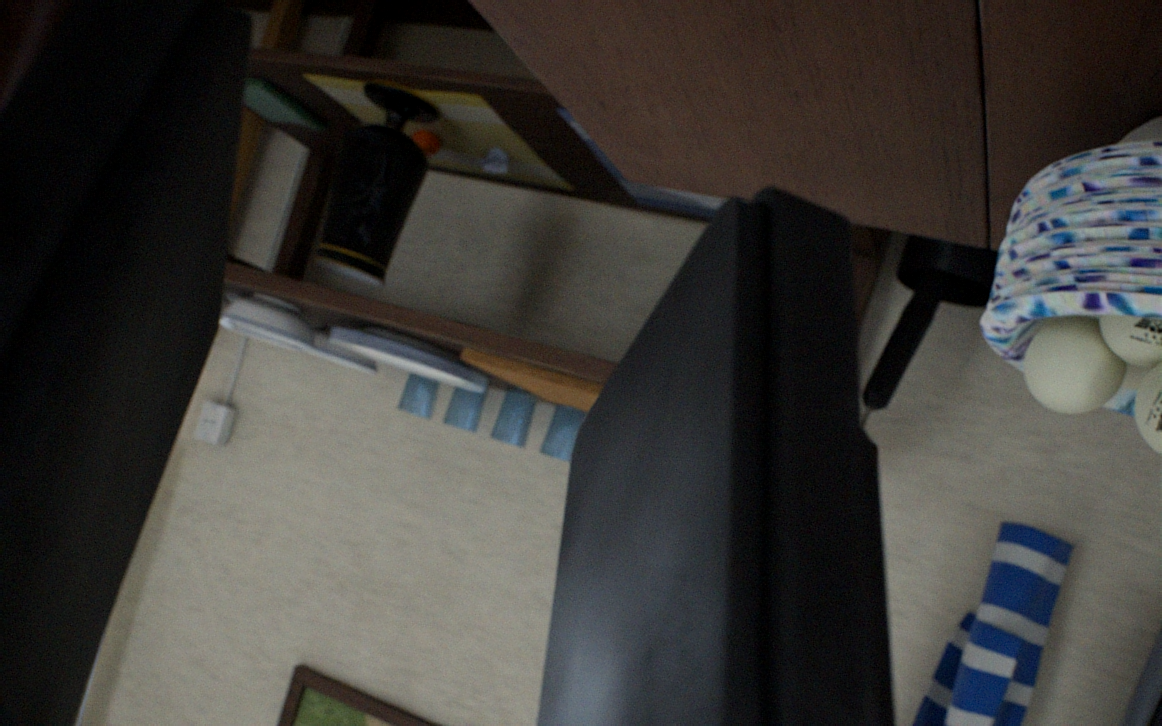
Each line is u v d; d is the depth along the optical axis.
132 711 2.272
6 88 0.409
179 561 2.248
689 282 0.063
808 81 0.383
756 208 0.059
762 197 0.060
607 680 0.058
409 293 2.068
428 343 1.446
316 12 2.212
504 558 1.943
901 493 1.673
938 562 1.643
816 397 0.051
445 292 2.035
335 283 2.140
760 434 0.050
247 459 2.195
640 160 0.536
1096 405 0.342
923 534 1.655
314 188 2.076
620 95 0.456
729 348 0.053
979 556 1.620
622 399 0.071
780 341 0.052
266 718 2.127
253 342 2.212
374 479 2.068
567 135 1.514
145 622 2.274
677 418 0.058
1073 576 1.565
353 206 1.521
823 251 0.057
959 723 1.482
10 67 0.408
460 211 2.035
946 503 1.645
